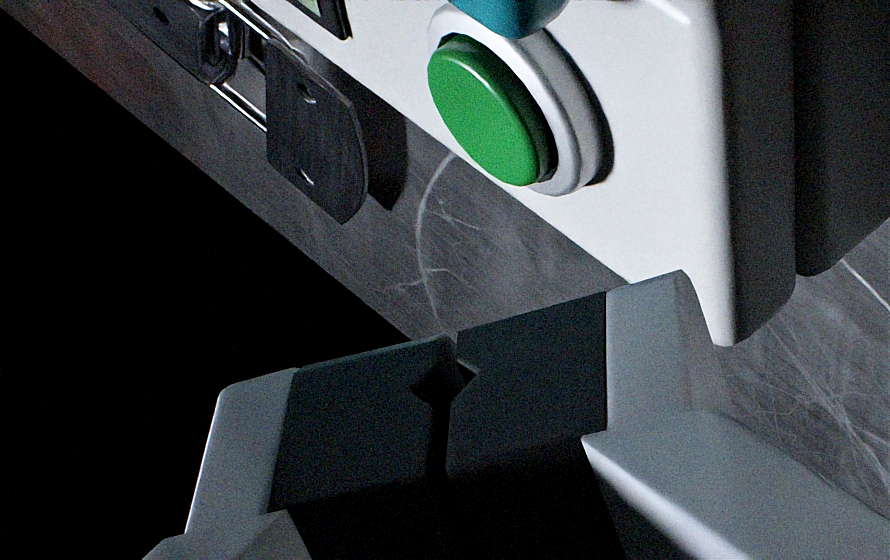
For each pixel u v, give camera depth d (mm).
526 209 387
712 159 221
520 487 121
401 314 471
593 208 247
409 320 470
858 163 242
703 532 108
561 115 229
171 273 3275
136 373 3178
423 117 265
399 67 261
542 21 210
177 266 3196
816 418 356
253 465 125
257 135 465
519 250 401
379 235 450
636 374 122
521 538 124
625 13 213
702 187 225
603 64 223
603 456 117
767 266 241
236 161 486
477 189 397
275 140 427
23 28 2728
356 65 270
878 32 228
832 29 221
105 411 3366
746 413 375
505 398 124
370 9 256
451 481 121
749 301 242
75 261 3389
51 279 3372
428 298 453
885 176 249
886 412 337
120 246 3212
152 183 3242
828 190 241
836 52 224
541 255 395
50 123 2727
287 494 122
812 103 229
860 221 251
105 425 3350
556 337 128
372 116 412
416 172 414
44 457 3363
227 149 485
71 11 503
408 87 263
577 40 224
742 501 109
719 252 233
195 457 3374
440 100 240
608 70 223
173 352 3205
